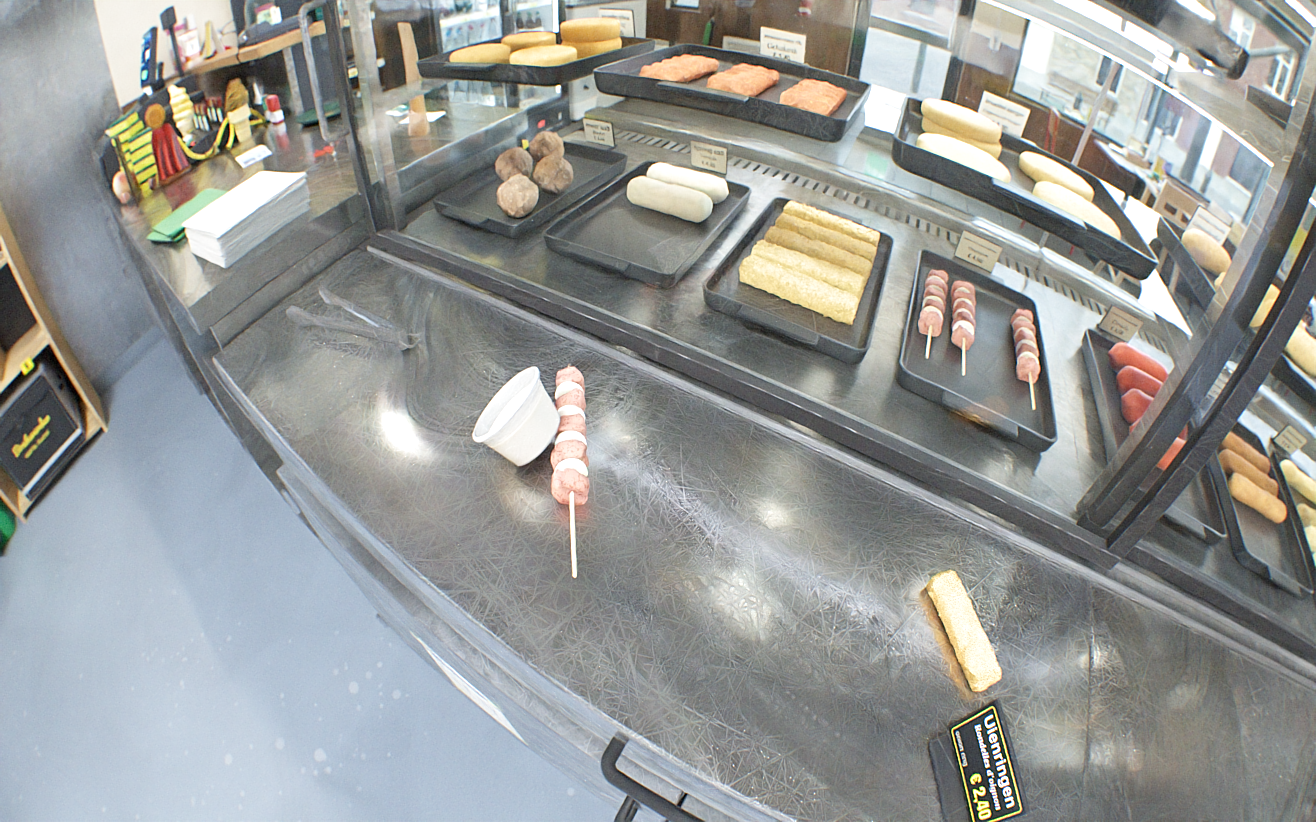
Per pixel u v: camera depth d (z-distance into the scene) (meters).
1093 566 0.346
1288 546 0.312
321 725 0.928
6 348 1.021
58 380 1.251
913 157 0.361
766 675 0.306
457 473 0.408
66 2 0.792
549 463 0.419
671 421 0.456
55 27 0.797
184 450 1.432
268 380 0.475
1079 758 0.239
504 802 0.882
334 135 0.525
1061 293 0.683
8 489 0.993
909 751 0.265
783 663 0.312
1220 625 0.279
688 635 0.325
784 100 0.449
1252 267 0.173
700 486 0.409
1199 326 0.243
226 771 0.789
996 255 0.652
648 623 0.331
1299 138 0.114
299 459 0.407
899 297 0.614
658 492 0.404
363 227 0.674
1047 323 0.607
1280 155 0.141
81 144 1.154
